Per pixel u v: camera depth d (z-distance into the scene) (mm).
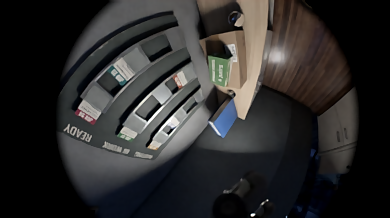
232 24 192
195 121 728
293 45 404
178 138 637
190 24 249
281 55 599
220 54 294
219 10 183
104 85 132
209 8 187
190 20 233
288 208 267
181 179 692
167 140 517
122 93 199
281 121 768
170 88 369
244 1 107
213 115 654
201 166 738
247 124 869
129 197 351
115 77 147
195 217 440
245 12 148
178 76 351
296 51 426
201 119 797
